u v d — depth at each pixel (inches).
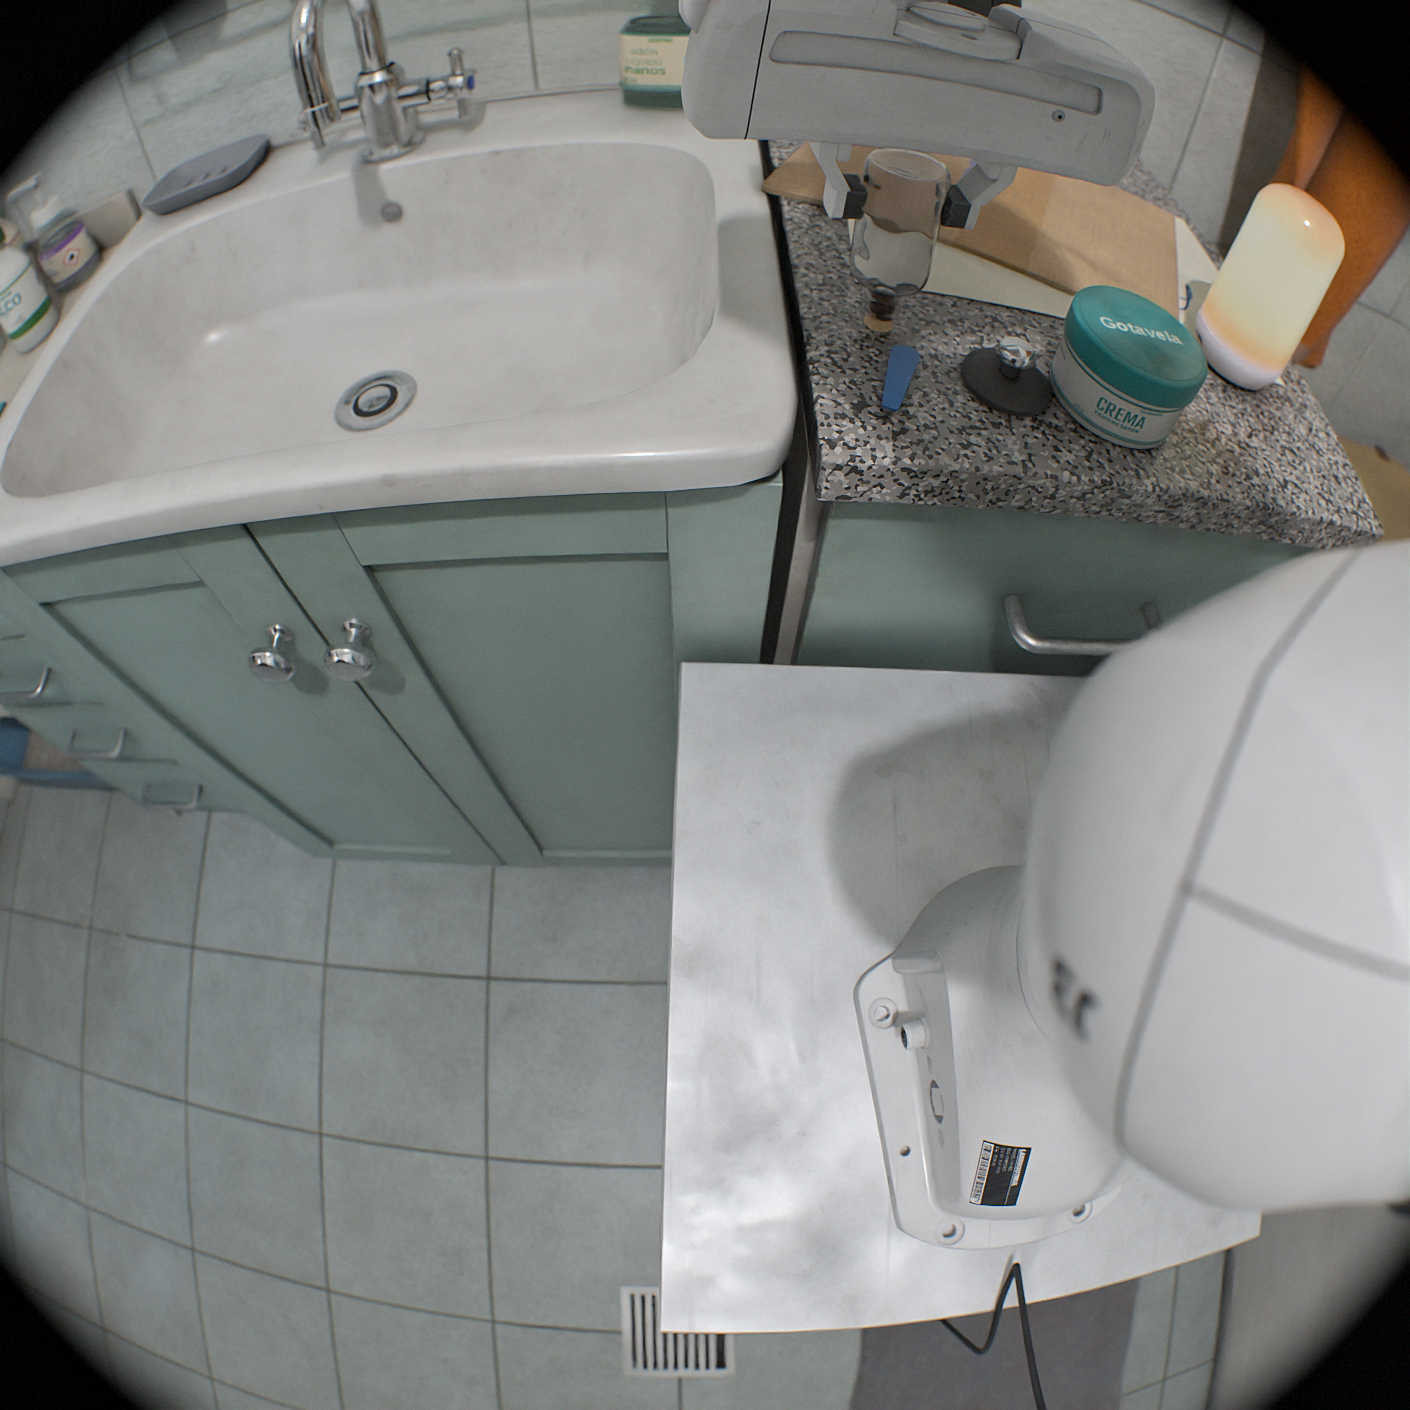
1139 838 3.51
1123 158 9.74
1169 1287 32.45
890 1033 15.73
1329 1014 2.48
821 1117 15.35
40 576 15.05
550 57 19.12
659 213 20.47
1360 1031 2.36
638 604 18.67
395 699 22.23
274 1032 39.19
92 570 15.20
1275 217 10.58
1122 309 12.55
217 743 25.94
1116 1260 13.51
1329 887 2.56
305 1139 36.73
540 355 21.75
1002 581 17.16
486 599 18.27
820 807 18.15
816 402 13.71
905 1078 15.33
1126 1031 3.46
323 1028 39.55
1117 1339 31.03
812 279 15.31
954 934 13.74
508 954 41.73
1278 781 2.87
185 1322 30.28
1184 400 12.12
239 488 13.02
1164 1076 3.23
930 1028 14.34
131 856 43.02
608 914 42.74
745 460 13.39
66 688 25.80
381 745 25.33
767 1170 14.88
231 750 26.55
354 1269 33.65
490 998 40.70
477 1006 40.50
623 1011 40.62
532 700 23.18
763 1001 16.39
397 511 14.68
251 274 20.95
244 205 18.56
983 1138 12.32
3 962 38.99
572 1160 37.23
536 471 13.23
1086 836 3.94
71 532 13.08
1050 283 15.62
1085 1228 13.95
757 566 16.79
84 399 17.64
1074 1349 31.23
